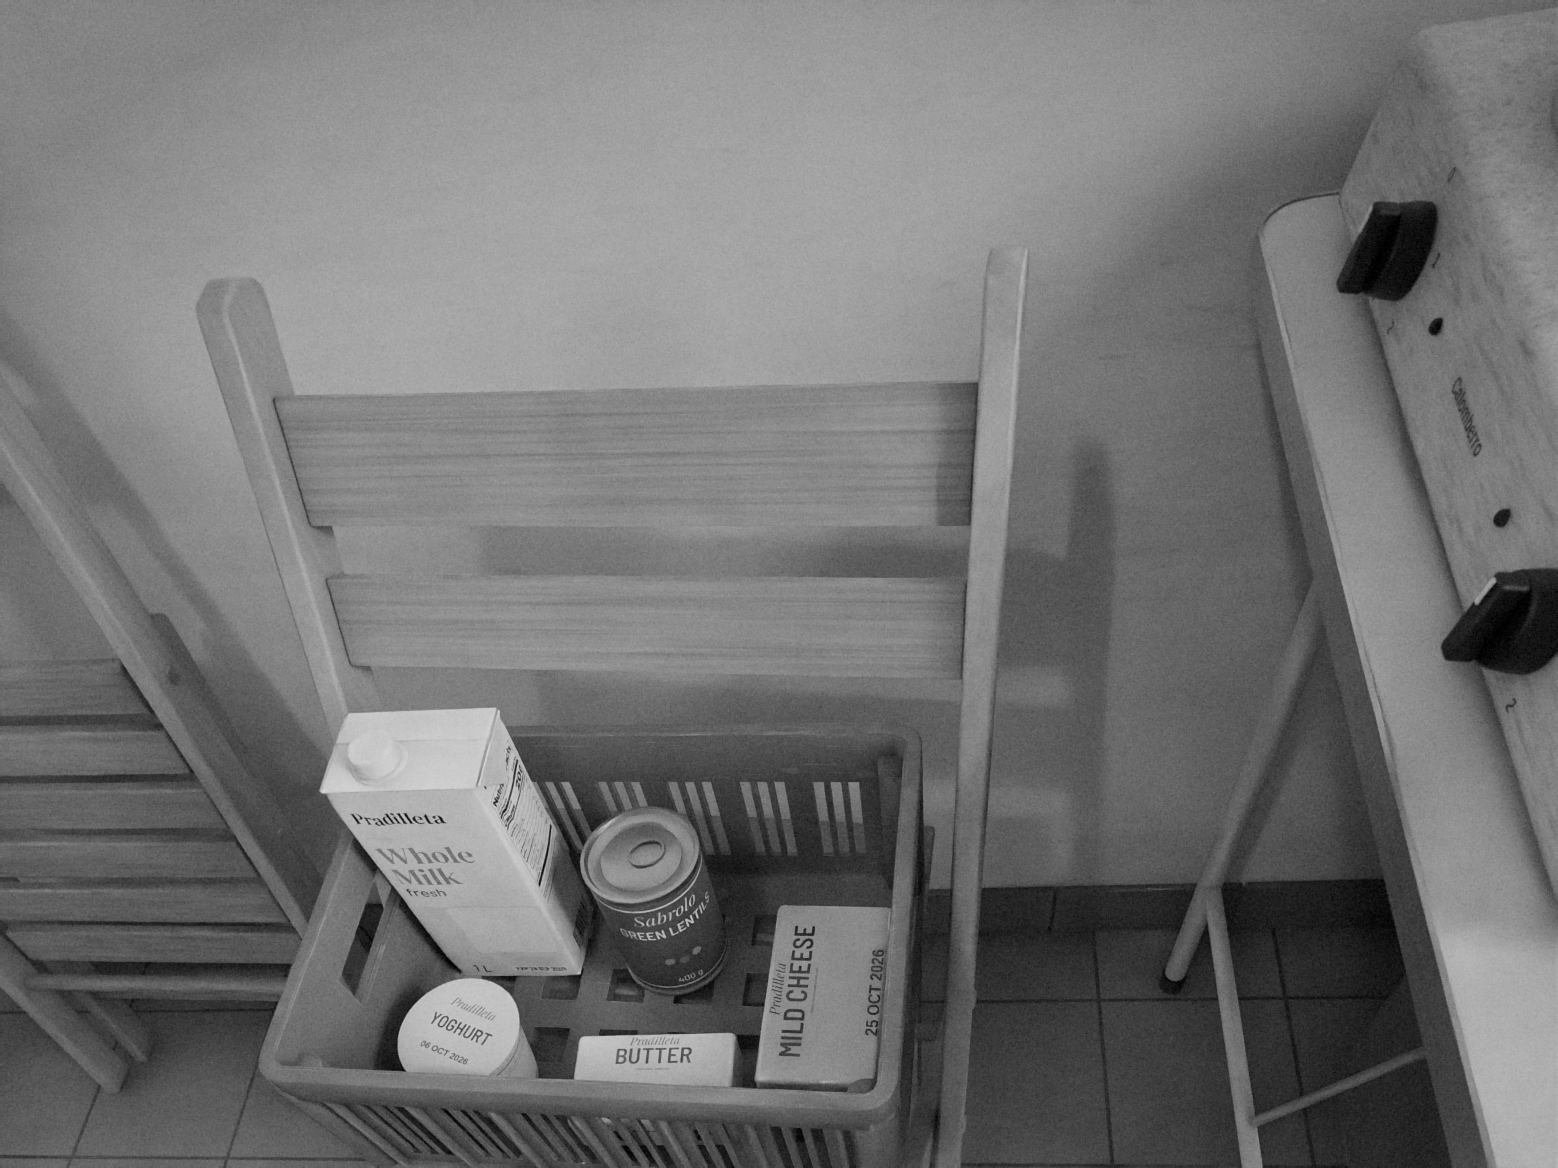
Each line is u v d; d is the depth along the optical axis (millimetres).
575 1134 680
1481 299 422
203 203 633
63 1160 1269
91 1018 1361
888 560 820
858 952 671
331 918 612
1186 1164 1103
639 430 545
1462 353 431
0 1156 1282
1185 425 715
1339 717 937
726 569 836
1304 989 1177
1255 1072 1139
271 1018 1327
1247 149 582
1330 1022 1155
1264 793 1029
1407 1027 948
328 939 611
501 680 953
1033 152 587
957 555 813
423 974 720
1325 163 586
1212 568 811
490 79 573
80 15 563
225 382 555
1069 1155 1122
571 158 601
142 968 1388
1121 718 953
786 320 670
